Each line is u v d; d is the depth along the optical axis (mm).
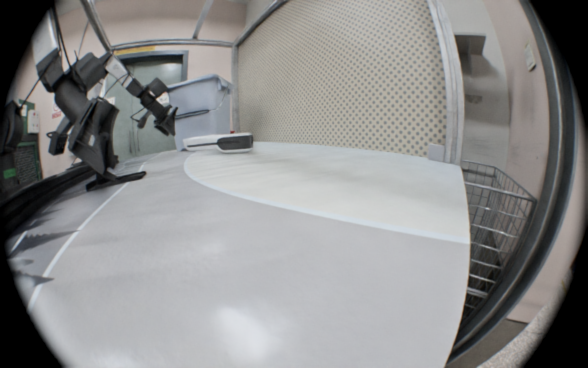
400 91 352
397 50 317
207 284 55
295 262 70
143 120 468
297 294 53
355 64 427
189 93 657
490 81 424
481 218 617
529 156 224
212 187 175
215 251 76
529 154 223
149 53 1362
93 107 132
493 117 478
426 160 304
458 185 146
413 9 230
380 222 96
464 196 116
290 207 125
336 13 405
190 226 97
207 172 248
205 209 122
